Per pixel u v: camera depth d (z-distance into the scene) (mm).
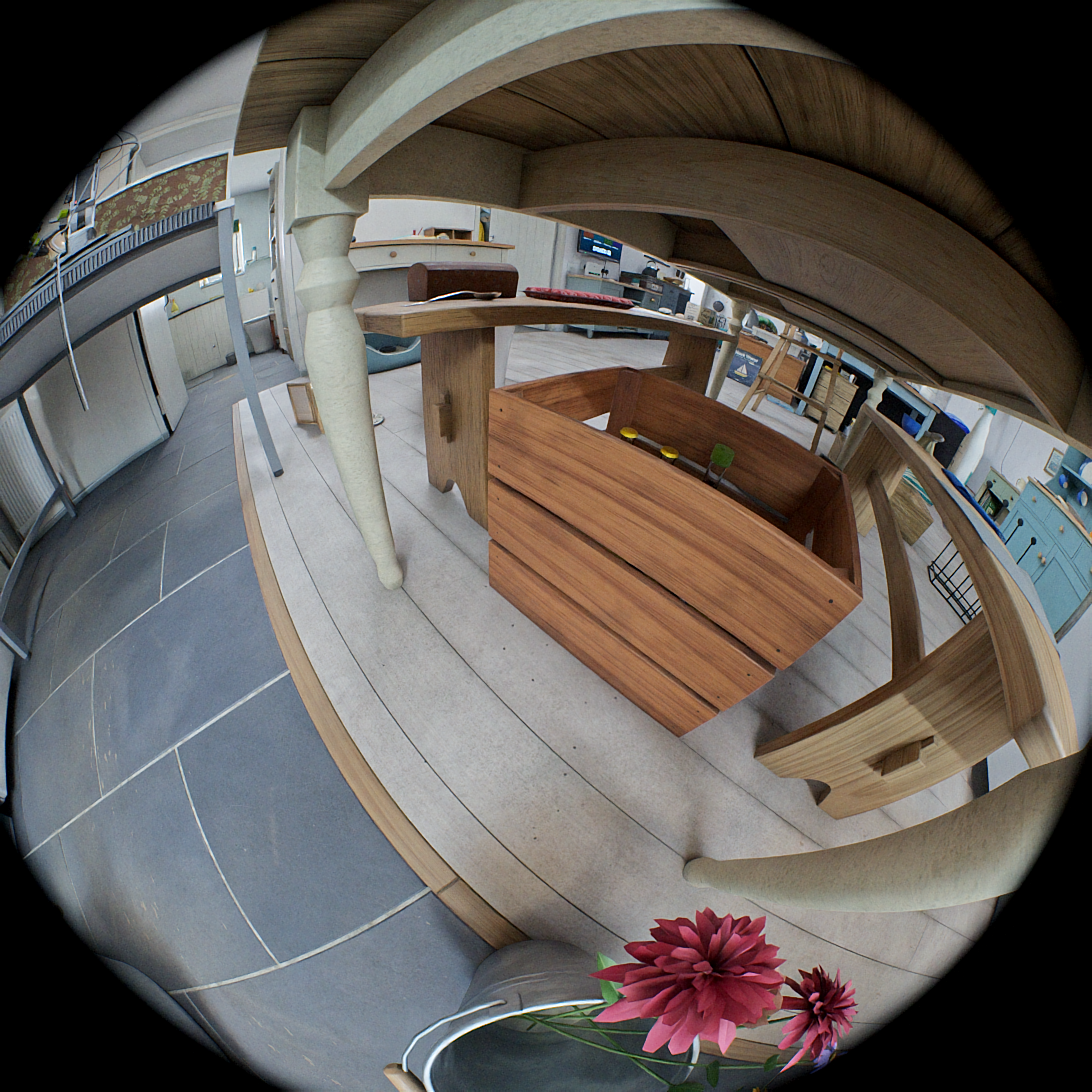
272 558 602
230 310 440
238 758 321
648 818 345
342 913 208
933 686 150
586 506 342
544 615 520
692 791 369
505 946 212
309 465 863
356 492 411
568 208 273
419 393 1297
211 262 559
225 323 2237
